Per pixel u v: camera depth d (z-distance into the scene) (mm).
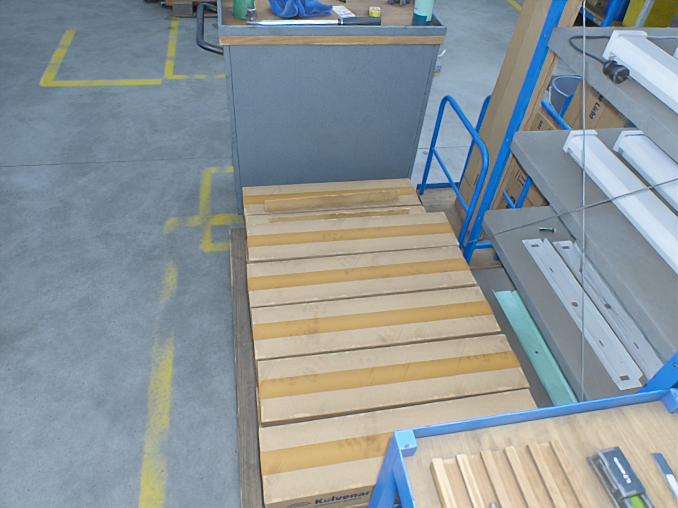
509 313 1847
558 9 1243
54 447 1497
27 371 1667
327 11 1747
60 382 1648
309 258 1498
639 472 708
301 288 1397
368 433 1111
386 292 1411
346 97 1803
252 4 1657
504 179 1899
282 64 1672
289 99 1768
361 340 1287
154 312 1877
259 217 1758
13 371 1663
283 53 1646
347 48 1674
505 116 1846
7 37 3426
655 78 1038
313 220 1603
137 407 1607
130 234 2160
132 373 1691
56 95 2930
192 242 2154
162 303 1910
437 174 2647
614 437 744
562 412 757
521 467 677
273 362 1222
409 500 643
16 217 2182
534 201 2017
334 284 1416
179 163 2547
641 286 1100
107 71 3183
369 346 1279
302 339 1276
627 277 1117
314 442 1087
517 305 1877
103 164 2495
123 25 3704
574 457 717
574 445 730
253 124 1811
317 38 1628
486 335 1348
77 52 3340
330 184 1923
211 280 2010
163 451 1514
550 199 1344
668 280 1120
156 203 2316
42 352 1722
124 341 1778
